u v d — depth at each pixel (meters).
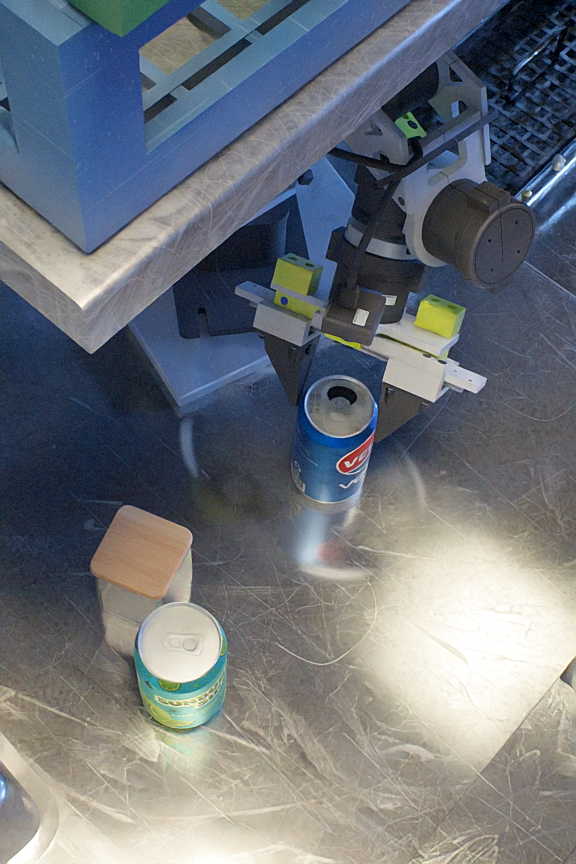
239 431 1.098
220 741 0.968
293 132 0.473
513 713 0.989
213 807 0.944
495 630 1.021
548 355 1.151
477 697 0.994
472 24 0.539
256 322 0.960
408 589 1.035
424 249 0.859
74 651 0.996
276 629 1.013
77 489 1.064
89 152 0.398
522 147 1.532
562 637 1.021
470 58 1.479
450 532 1.061
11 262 0.450
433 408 1.118
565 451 1.104
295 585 1.032
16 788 0.879
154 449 1.085
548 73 1.593
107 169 0.413
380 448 1.096
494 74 1.469
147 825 0.935
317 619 1.019
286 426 1.102
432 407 1.119
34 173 0.424
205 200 0.455
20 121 0.404
